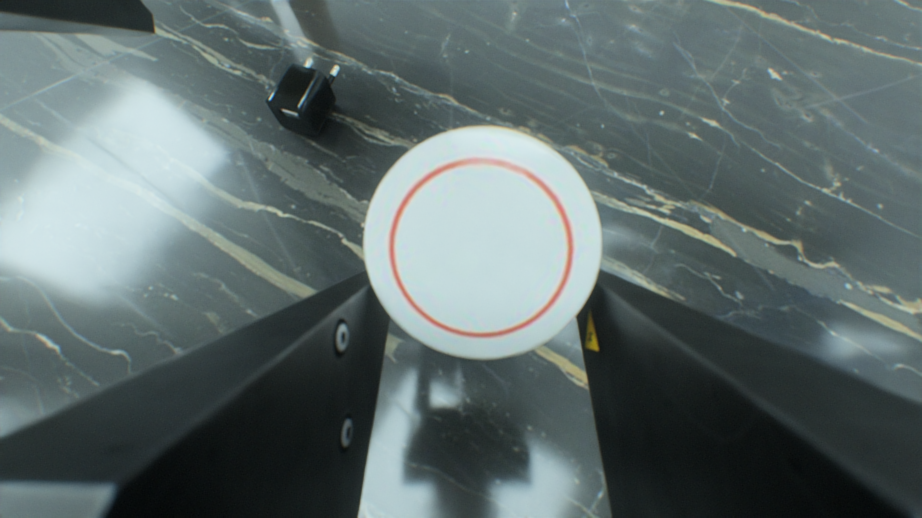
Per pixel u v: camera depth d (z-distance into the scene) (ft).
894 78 0.851
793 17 0.912
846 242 0.728
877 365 0.656
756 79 0.854
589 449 0.619
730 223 0.743
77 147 0.816
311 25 0.921
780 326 0.679
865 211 0.748
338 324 0.256
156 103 0.851
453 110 0.836
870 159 0.786
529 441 0.623
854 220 0.742
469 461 0.615
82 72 0.882
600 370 0.316
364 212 0.759
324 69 0.877
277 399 0.180
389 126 0.825
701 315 0.235
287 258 0.730
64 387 0.658
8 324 0.695
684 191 0.767
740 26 0.905
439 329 0.335
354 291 0.306
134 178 0.790
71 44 0.910
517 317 0.325
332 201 0.768
